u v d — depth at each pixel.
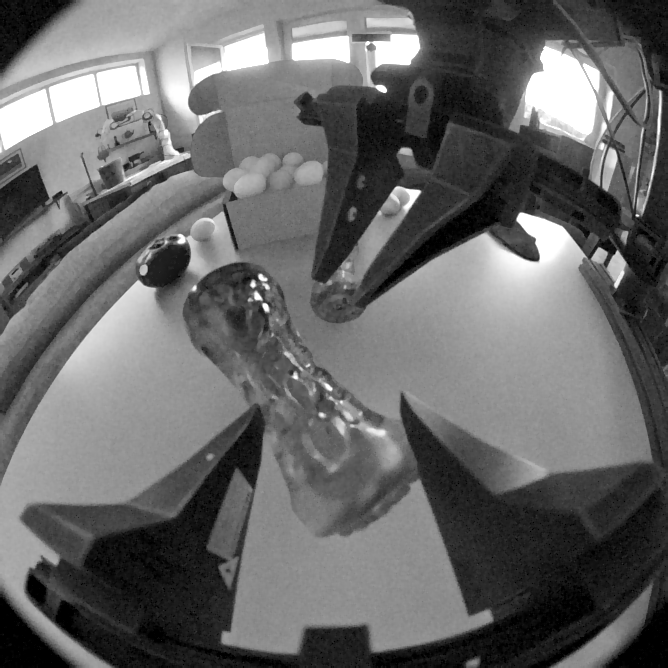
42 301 0.316
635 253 0.192
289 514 0.163
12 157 0.834
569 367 0.228
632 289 0.217
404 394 0.091
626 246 0.206
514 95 0.063
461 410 0.213
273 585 0.124
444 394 0.225
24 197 1.228
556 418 0.192
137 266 0.328
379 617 0.105
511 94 0.062
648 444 0.138
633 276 0.210
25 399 0.256
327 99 0.079
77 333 0.390
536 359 0.241
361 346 0.269
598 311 0.287
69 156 1.706
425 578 0.123
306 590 0.122
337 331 0.284
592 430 0.173
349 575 0.130
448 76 0.059
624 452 0.145
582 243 0.992
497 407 0.210
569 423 0.185
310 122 0.121
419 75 0.066
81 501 0.141
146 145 2.934
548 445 0.176
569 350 0.244
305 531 0.154
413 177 1.162
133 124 2.477
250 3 1.414
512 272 0.352
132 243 0.547
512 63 0.053
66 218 2.072
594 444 0.163
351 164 0.091
